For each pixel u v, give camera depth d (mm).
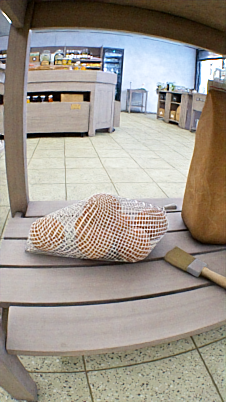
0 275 401
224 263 476
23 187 643
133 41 5994
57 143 2534
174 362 477
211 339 536
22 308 339
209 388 382
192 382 410
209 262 481
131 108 6937
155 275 443
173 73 6645
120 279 429
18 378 274
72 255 484
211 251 526
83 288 401
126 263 484
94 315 346
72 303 370
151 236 484
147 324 333
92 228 430
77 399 368
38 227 444
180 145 2909
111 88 2965
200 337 548
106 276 435
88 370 453
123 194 1417
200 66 6482
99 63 6080
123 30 522
